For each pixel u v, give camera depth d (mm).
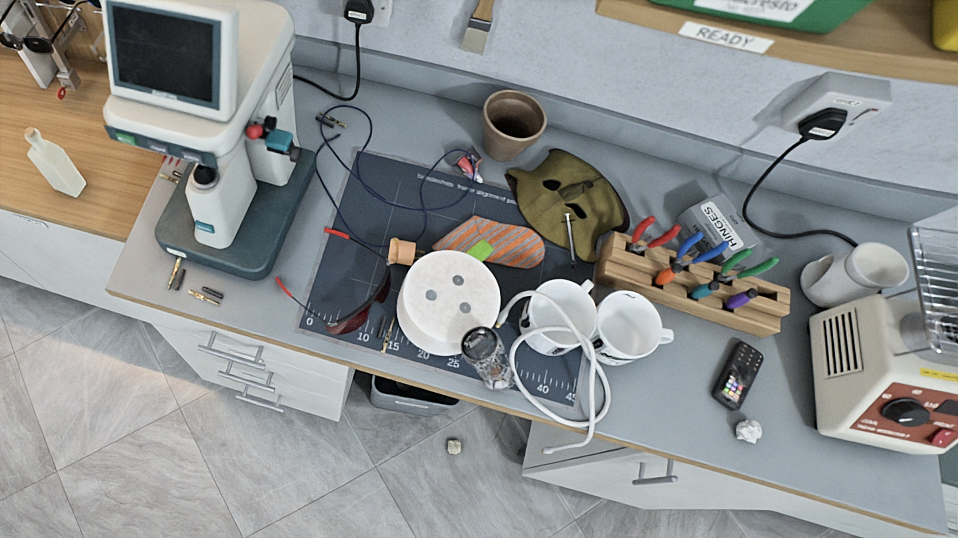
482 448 1668
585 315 839
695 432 809
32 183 1124
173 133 609
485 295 814
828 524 1421
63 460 1719
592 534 1559
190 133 606
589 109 939
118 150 1137
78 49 1200
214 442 1718
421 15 896
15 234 1322
